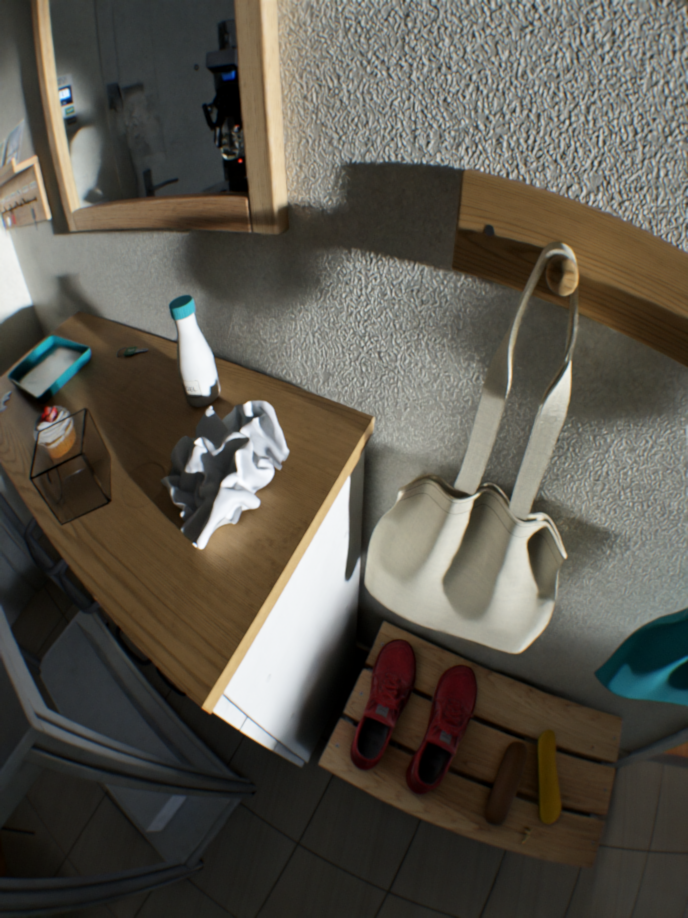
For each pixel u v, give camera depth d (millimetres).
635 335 254
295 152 338
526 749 562
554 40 170
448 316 368
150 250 533
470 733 630
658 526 349
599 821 448
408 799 556
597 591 462
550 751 567
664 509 334
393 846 771
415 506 469
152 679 1087
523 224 262
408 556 507
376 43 237
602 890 529
